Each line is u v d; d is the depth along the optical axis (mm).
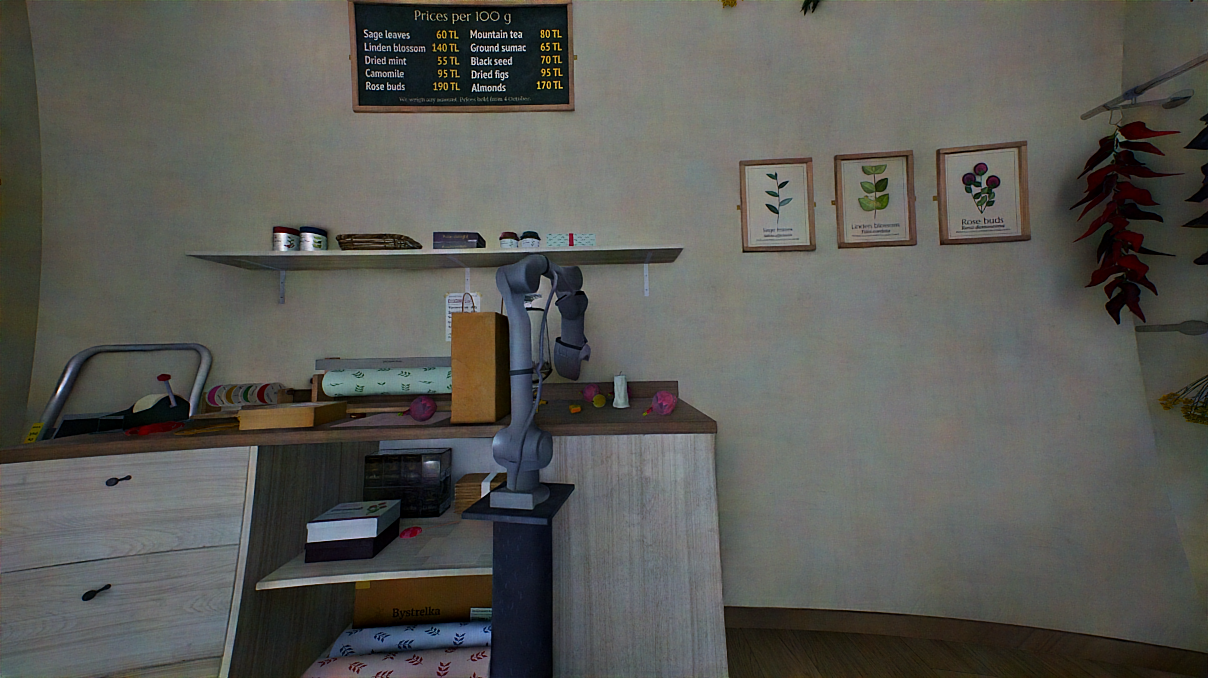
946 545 1478
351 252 1360
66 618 997
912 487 1492
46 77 1641
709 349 1537
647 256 1441
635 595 977
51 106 1634
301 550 1156
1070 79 1586
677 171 1588
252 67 1640
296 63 1640
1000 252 1547
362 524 1103
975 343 1525
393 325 1563
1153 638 1456
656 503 991
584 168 1595
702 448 998
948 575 1471
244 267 1533
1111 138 1396
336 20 1649
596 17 1637
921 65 1601
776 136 1592
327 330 1565
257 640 1044
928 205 1563
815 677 1263
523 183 1595
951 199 1555
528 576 680
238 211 1602
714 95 1607
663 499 991
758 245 1554
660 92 1612
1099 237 1545
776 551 1483
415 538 1199
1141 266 1306
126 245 1597
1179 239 1437
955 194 1556
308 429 1011
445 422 1046
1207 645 1455
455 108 1601
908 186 1554
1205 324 1323
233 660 992
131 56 1645
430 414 1060
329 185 1605
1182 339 1431
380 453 1391
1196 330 1341
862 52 1608
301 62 1640
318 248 1431
